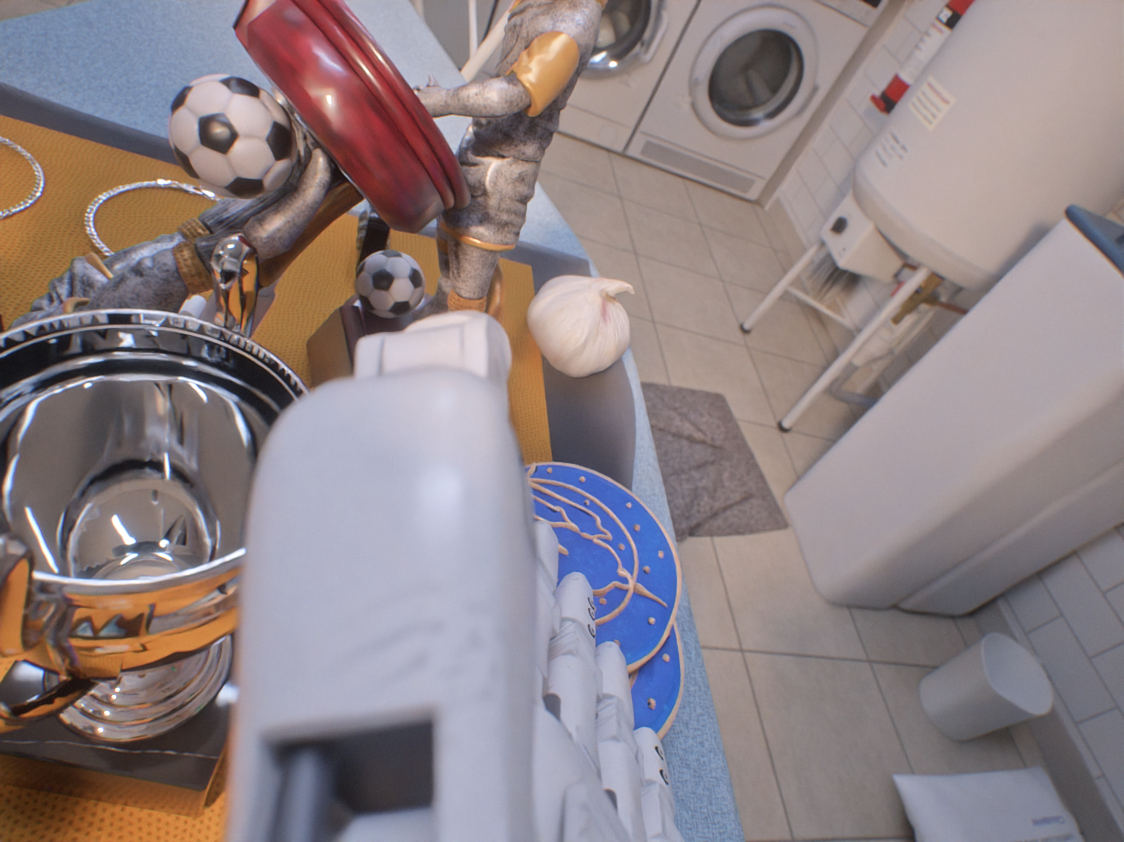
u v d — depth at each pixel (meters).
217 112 0.154
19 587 0.087
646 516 0.282
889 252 1.716
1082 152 1.370
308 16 0.154
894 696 1.497
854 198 1.726
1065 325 1.181
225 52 0.422
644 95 2.550
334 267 0.335
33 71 0.342
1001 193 1.451
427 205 0.181
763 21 2.360
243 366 0.137
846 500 1.564
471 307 0.242
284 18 0.154
